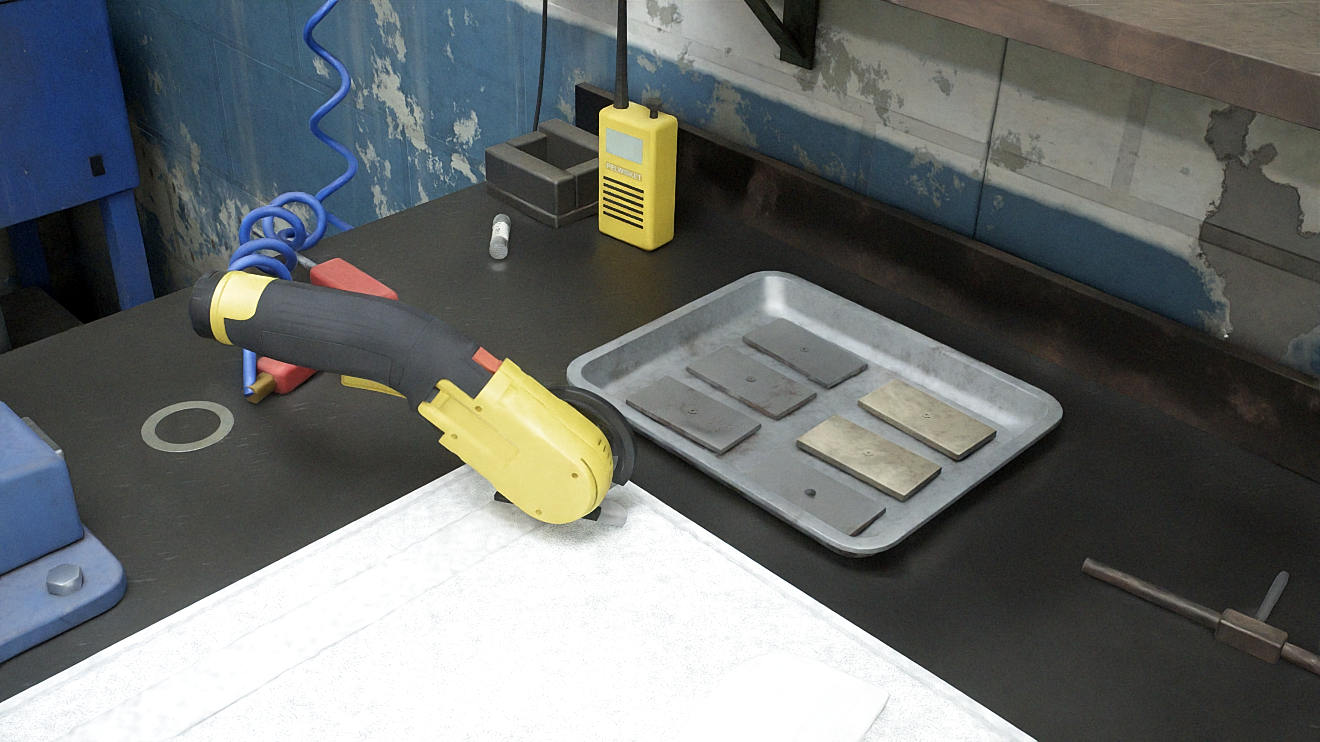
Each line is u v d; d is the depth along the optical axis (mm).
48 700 654
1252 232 826
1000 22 703
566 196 1081
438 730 644
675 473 823
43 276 2205
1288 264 818
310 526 772
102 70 1719
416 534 764
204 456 824
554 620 709
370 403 877
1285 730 662
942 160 971
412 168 1476
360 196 1578
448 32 1338
